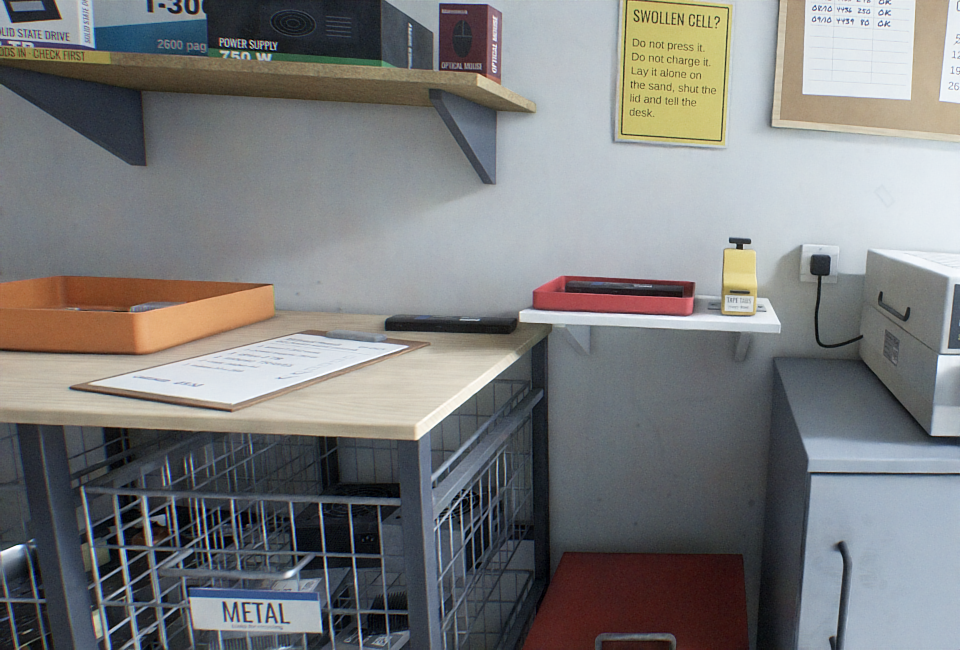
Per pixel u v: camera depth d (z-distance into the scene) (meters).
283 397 0.640
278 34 0.800
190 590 0.638
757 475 1.209
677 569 1.074
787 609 0.829
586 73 1.058
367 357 0.794
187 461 1.090
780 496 0.970
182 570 0.596
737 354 1.098
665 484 1.192
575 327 1.002
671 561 1.097
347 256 1.064
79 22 0.794
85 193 1.000
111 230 1.014
